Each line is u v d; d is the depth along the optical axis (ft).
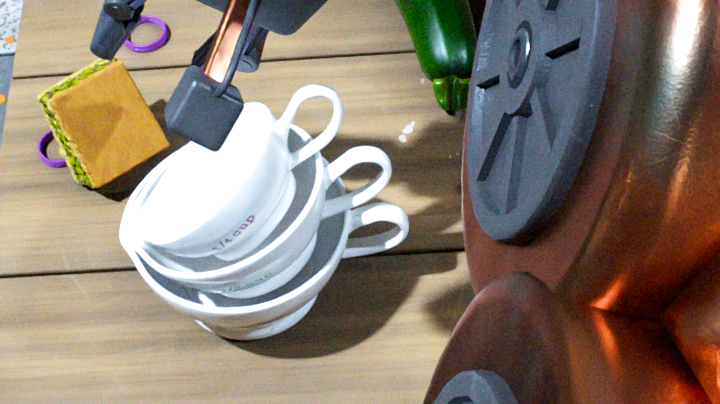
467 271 2.605
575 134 0.613
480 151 0.742
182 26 2.992
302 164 2.490
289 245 2.325
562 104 0.638
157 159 2.793
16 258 2.678
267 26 2.188
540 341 0.617
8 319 2.602
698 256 0.586
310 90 2.335
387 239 2.516
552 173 0.625
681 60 0.561
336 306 2.578
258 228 2.354
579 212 0.613
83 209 2.735
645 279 0.592
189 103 1.948
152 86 2.901
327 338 2.542
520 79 0.678
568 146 0.616
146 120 2.709
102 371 2.529
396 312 2.564
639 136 0.572
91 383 2.516
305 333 2.550
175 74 2.916
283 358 2.523
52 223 2.720
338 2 3.004
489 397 0.638
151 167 2.783
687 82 0.561
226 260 2.411
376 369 2.500
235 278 2.325
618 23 0.604
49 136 2.831
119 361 2.538
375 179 2.438
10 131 2.856
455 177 2.727
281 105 2.853
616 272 0.593
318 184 2.357
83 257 2.671
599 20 0.605
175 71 2.921
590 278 0.602
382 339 2.534
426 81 2.866
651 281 0.592
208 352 2.539
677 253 0.584
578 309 0.609
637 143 0.573
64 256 2.675
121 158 2.700
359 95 2.856
